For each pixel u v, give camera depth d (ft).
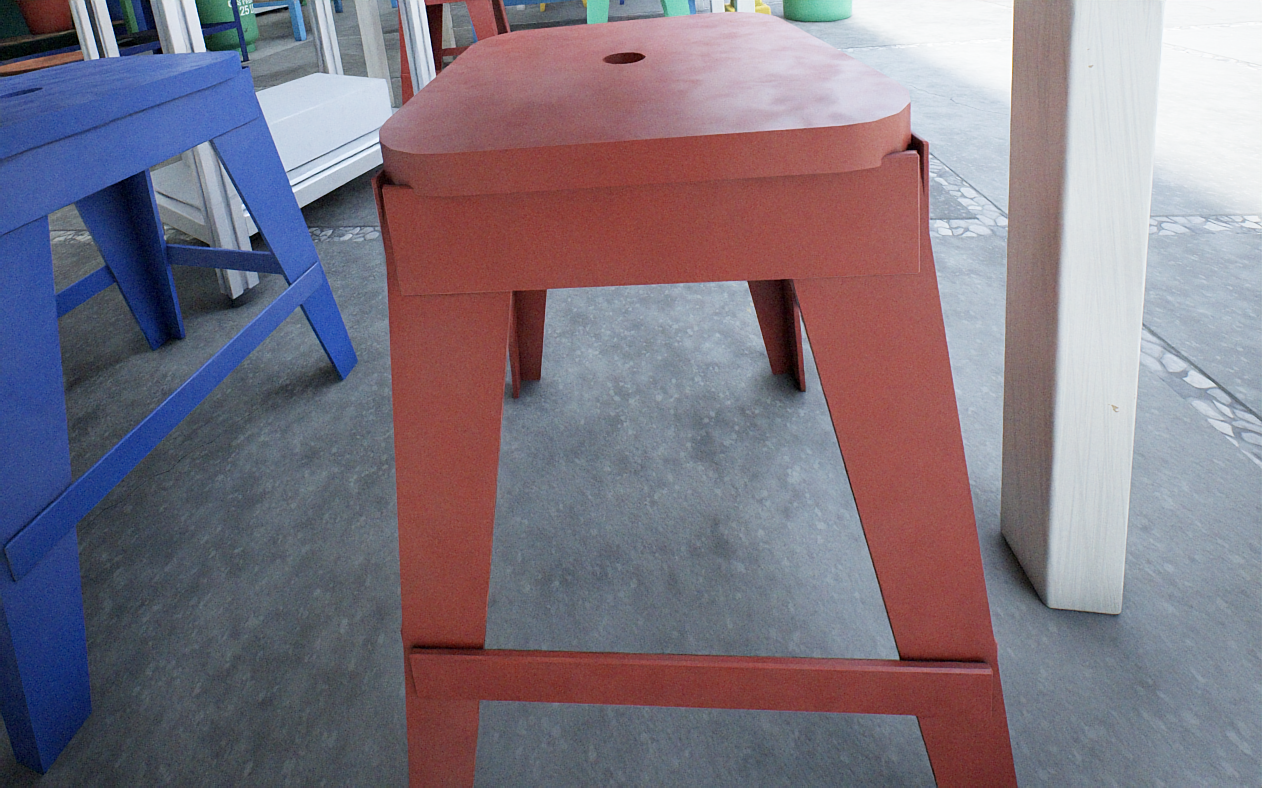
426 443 0.846
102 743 1.148
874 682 0.795
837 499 1.459
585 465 1.627
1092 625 1.161
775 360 1.856
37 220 1.243
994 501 1.413
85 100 1.358
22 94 1.592
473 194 0.766
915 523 0.783
